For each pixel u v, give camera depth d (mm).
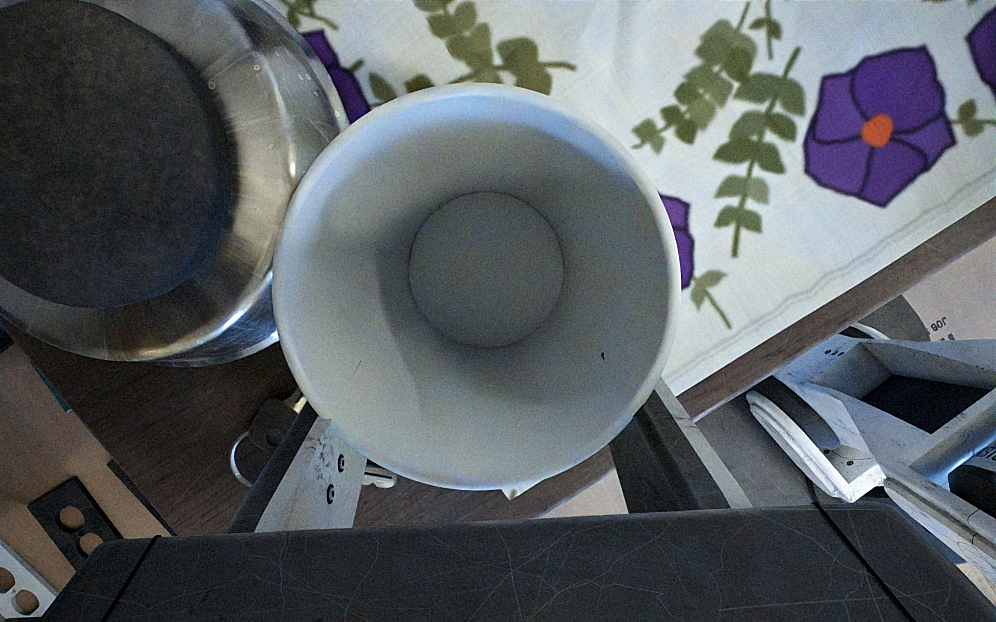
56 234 141
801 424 658
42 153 137
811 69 165
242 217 147
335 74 171
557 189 127
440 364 150
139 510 531
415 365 139
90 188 138
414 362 140
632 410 90
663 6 164
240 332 165
